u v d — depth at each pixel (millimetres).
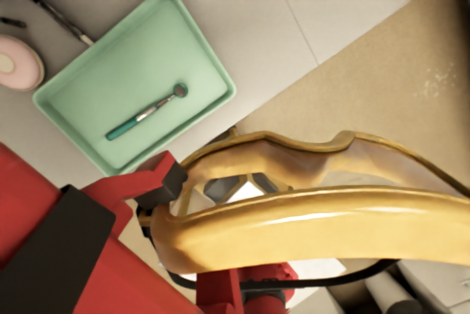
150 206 89
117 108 377
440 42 1215
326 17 346
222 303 87
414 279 1467
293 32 351
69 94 366
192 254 79
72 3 325
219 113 391
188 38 345
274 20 344
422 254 86
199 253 79
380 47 1207
